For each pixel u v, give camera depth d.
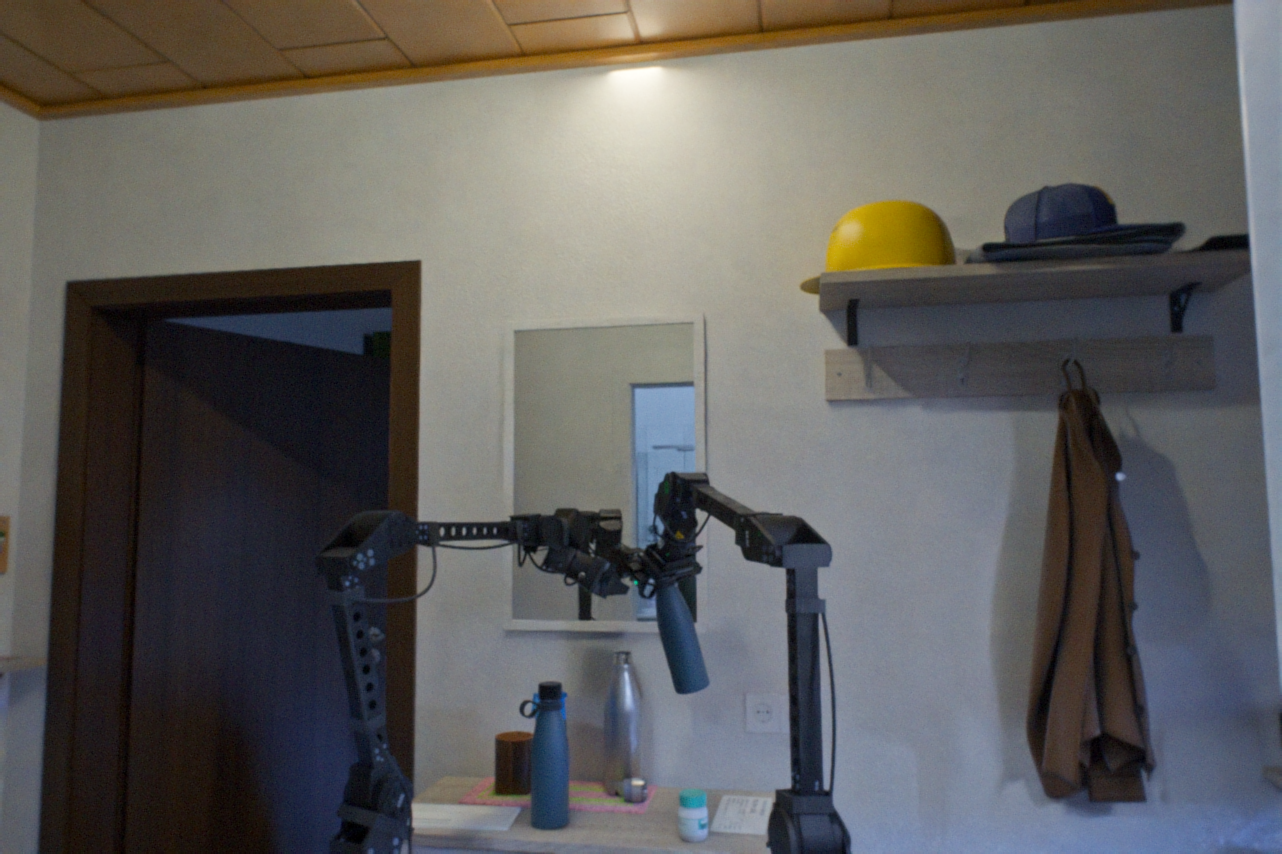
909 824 1.830
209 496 2.577
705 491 1.546
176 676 2.472
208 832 2.521
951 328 1.899
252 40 2.014
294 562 2.788
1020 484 1.847
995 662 1.827
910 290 1.777
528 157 2.106
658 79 2.064
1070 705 1.633
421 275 2.125
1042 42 1.915
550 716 1.678
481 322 2.092
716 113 2.032
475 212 2.118
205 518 2.564
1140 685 1.628
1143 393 1.820
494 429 2.064
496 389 2.071
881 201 1.772
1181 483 1.793
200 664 2.529
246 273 2.197
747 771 1.897
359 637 1.335
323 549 1.324
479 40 2.020
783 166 1.994
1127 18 1.888
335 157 2.198
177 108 2.291
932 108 1.945
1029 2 1.885
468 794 1.852
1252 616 1.750
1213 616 1.762
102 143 2.324
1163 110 1.859
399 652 2.043
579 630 1.974
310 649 2.817
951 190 1.923
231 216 2.236
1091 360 1.826
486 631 2.026
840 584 1.895
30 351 2.309
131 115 2.315
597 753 1.958
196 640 2.523
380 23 1.948
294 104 2.231
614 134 2.072
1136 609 1.624
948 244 1.742
